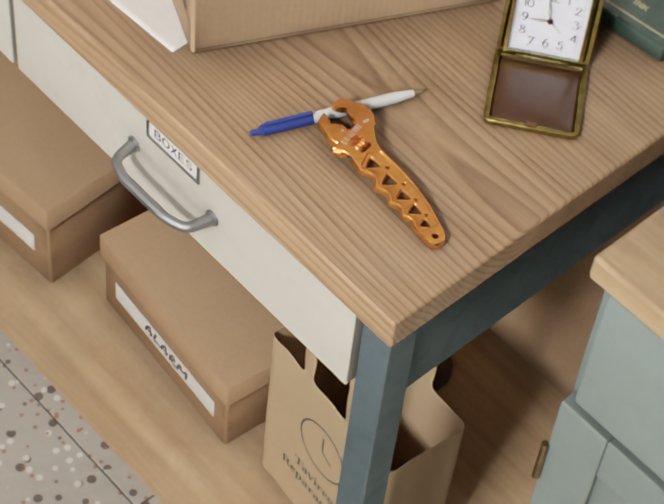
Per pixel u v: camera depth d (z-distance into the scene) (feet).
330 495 5.949
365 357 4.573
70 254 6.740
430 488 5.775
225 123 4.546
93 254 6.866
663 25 4.784
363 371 4.619
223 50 4.701
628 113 4.672
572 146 4.587
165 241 6.470
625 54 4.802
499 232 4.397
